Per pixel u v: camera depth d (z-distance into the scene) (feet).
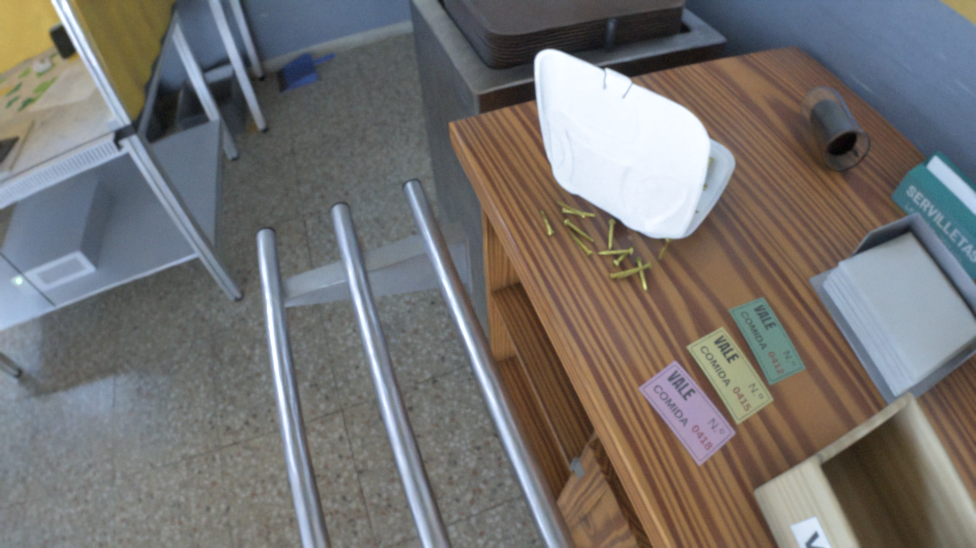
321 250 5.627
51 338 4.924
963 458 1.158
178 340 4.921
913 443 1.004
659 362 1.487
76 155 3.116
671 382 1.439
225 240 5.788
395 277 2.365
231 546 3.636
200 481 3.983
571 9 2.831
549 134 1.470
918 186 1.726
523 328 3.142
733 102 2.311
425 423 4.352
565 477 3.548
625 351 1.518
